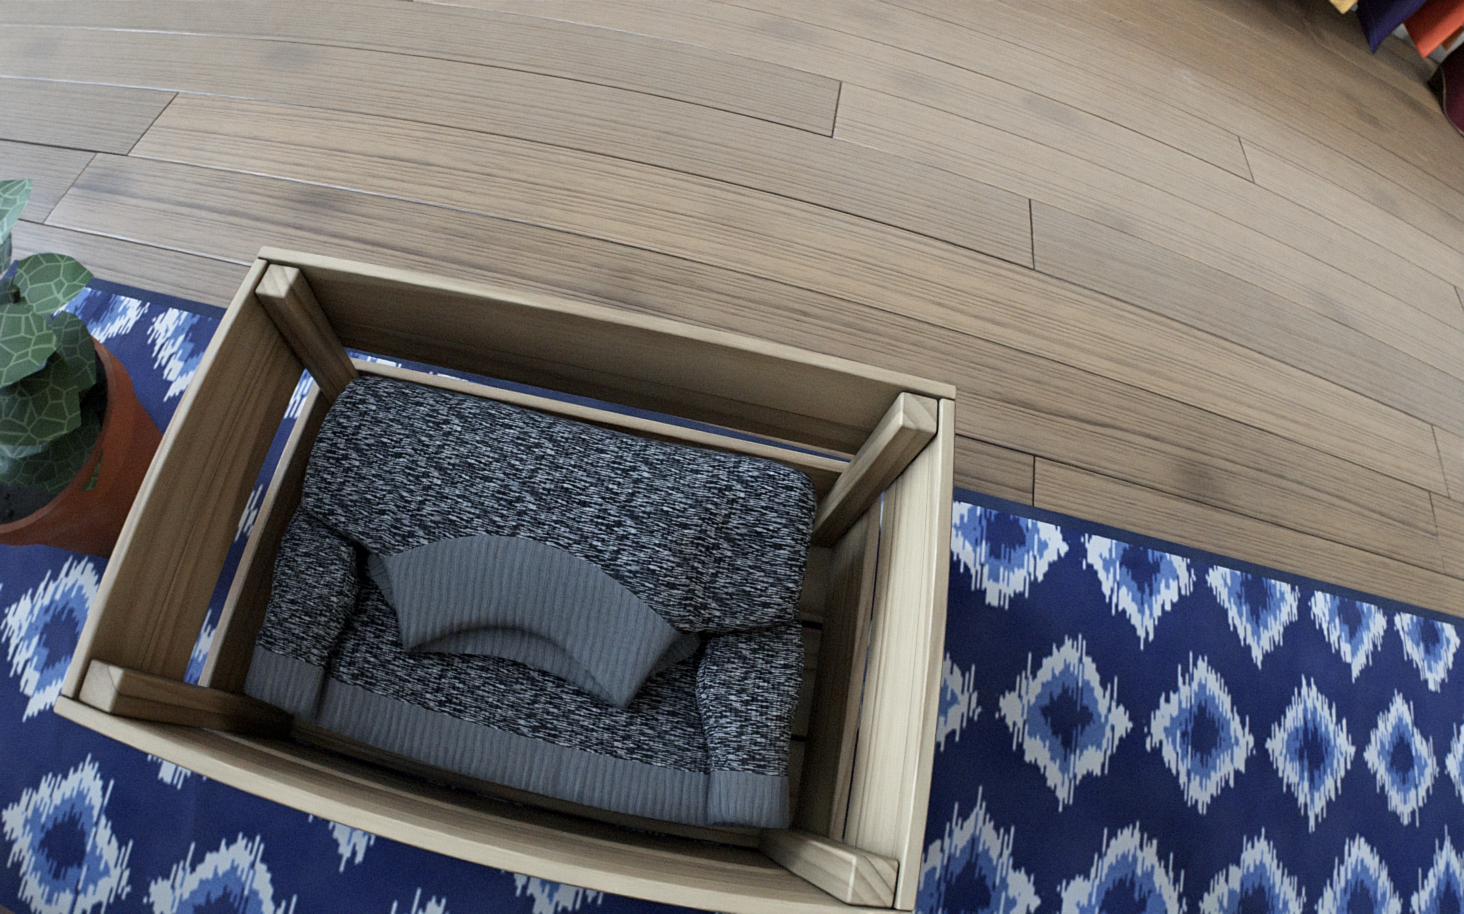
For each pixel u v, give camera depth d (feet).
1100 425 2.142
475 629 1.198
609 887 0.854
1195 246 2.591
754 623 1.209
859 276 2.263
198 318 1.915
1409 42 4.393
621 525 1.185
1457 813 1.676
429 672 1.178
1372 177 3.181
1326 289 2.643
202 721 1.104
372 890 1.379
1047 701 1.738
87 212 2.055
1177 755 1.703
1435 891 1.560
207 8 2.579
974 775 1.641
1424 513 2.199
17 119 2.219
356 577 1.188
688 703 1.211
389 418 1.218
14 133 2.186
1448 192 3.348
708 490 1.233
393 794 1.102
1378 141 3.400
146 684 0.936
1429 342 2.644
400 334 1.370
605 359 1.327
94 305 1.890
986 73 2.869
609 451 1.242
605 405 1.950
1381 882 1.569
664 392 1.399
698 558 1.197
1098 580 1.899
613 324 1.218
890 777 1.047
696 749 1.180
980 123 2.707
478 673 1.189
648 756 1.166
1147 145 2.841
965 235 2.407
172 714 1.010
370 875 1.392
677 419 1.957
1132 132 2.864
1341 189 3.039
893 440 1.255
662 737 1.182
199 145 2.225
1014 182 2.568
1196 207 2.706
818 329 2.154
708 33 2.731
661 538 1.186
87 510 1.278
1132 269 2.466
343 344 1.449
